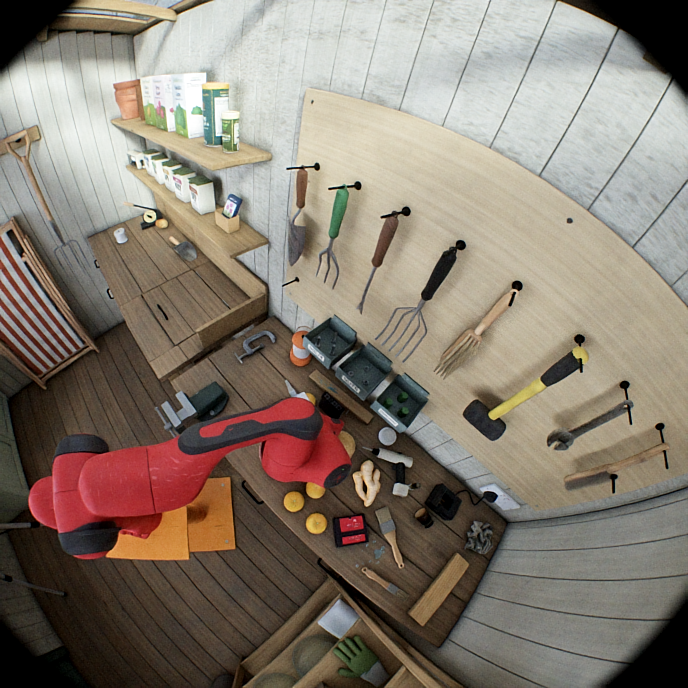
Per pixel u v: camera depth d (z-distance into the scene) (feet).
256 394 3.136
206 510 4.380
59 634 1.953
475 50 0.776
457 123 1.097
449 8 0.676
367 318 2.494
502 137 0.995
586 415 1.384
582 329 1.191
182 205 3.131
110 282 3.668
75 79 2.043
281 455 1.461
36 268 3.424
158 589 3.281
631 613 0.655
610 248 0.887
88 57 1.915
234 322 3.493
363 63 1.152
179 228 4.735
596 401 1.291
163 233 4.659
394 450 3.051
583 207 0.904
